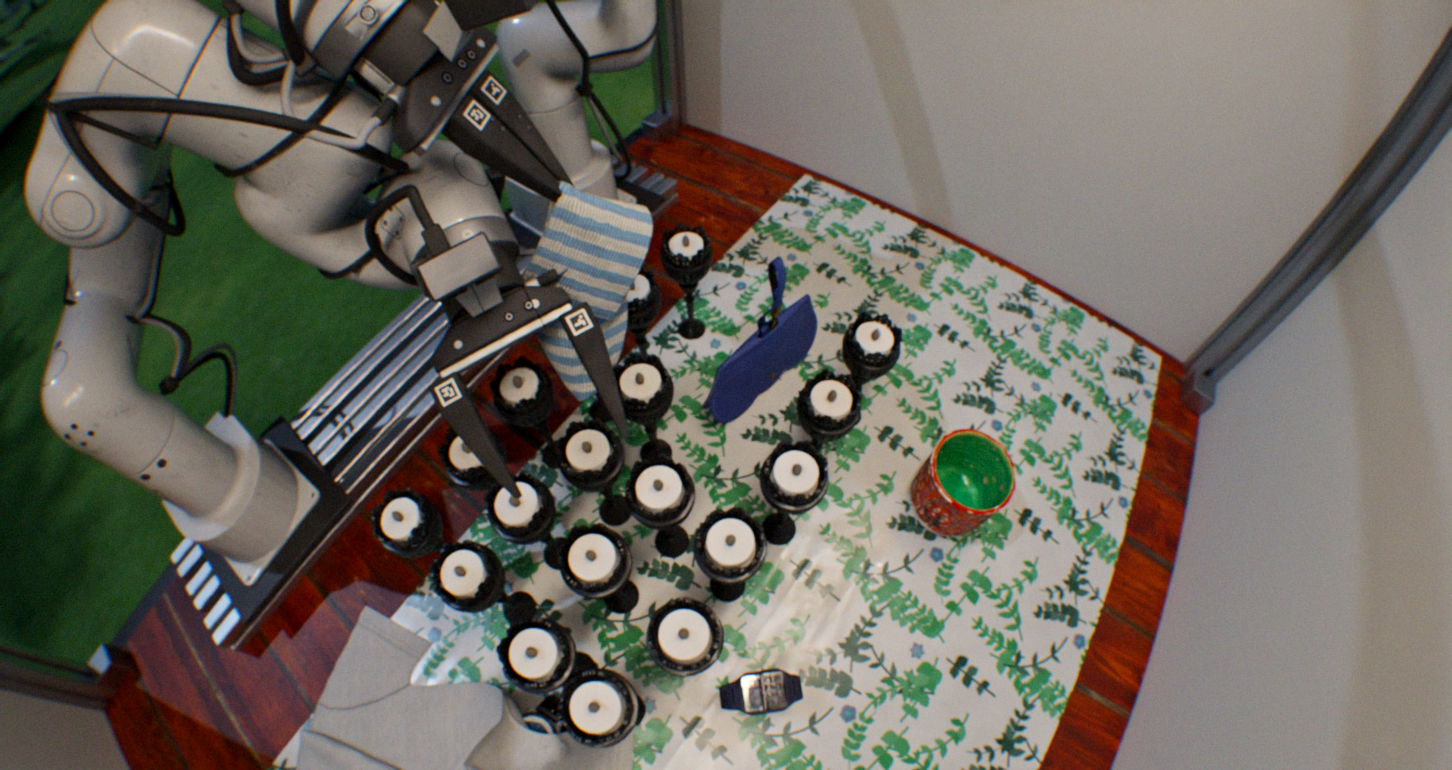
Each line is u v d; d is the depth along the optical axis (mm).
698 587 514
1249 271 489
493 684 466
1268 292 458
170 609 486
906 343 654
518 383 464
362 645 479
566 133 589
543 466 581
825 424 447
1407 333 252
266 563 472
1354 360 316
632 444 593
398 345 627
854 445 586
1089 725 424
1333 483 298
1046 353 644
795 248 740
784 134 811
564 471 440
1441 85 197
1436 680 136
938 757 423
